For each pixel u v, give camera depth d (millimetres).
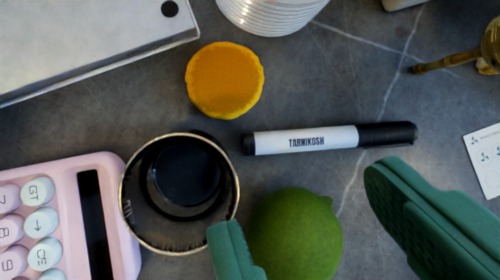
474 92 284
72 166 225
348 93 272
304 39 274
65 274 220
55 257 213
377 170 113
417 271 103
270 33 261
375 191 118
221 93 244
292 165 260
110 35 227
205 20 267
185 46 263
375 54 279
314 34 275
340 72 273
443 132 276
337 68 273
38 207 223
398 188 103
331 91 270
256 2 207
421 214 93
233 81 246
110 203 220
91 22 225
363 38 279
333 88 271
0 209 213
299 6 203
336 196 260
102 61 231
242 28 267
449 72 284
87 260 219
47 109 246
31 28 220
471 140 277
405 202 100
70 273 218
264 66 267
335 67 273
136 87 255
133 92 254
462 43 288
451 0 293
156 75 257
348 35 278
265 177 256
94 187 224
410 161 270
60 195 224
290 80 268
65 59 222
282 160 259
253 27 253
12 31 218
